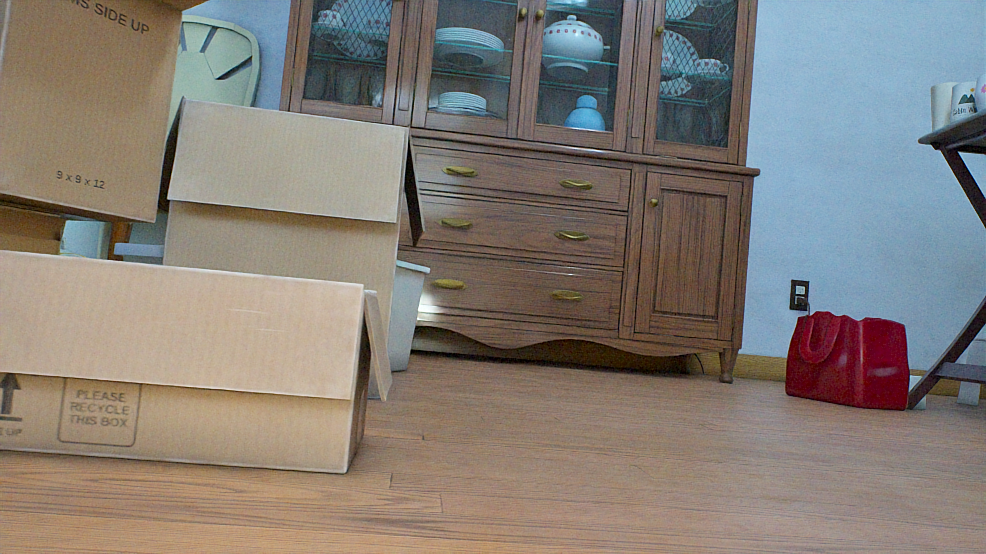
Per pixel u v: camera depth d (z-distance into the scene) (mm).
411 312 1665
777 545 496
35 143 888
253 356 571
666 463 776
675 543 478
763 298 2840
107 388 572
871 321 1859
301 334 580
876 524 584
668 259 2350
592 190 2328
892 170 2917
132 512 439
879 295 2887
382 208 1074
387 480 582
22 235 956
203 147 1058
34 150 888
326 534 431
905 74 2941
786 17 2901
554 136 2398
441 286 2235
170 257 1062
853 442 1107
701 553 461
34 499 447
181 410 577
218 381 564
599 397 1464
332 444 587
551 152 2317
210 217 1072
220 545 395
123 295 571
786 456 903
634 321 2337
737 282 2367
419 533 449
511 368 2124
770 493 668
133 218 1007
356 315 589
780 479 743
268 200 1050
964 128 1848
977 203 1935
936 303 2910
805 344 1969
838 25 2922
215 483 524
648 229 2346
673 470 739
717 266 2365
